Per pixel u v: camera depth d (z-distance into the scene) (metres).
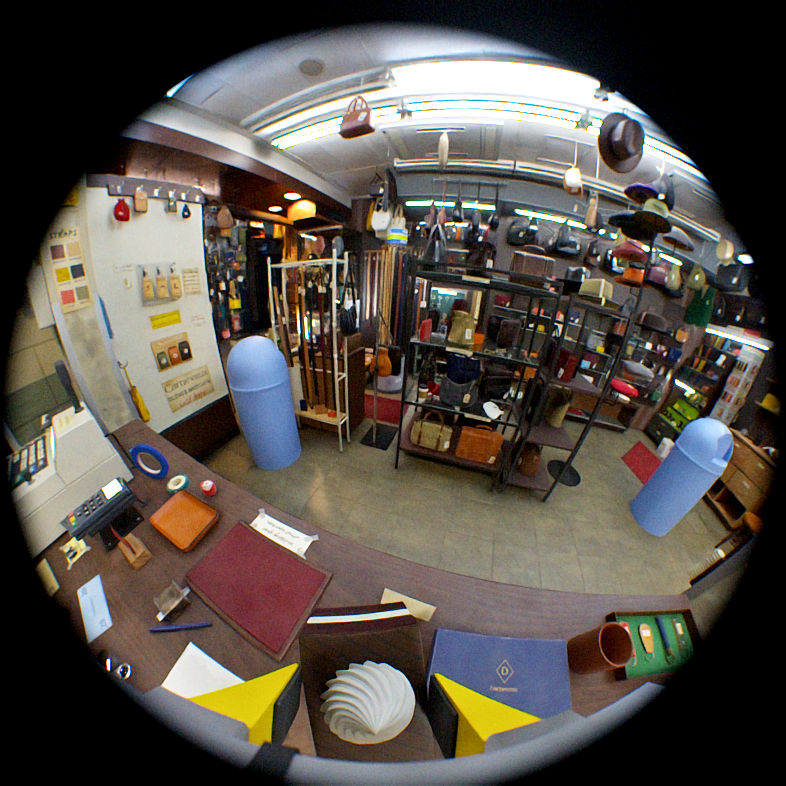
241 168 1.204
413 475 1.858
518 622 0.290
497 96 0.683
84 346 0.499
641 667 0.153
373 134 1.277
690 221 0.908
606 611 0.268
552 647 0.216
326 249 3.338
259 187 1.800
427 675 0.210
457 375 1.866
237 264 1.857
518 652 0.221
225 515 0.442
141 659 0.147
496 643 0.238
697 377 1.699
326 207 2.731
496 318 1.568
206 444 1.762
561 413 1.496
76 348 0.467
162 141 0.584
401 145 1.406
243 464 1.777
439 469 1.934
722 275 0.934
